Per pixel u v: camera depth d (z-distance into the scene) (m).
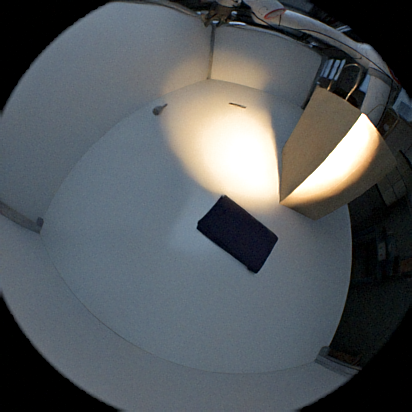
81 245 0.207
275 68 0.643
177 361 0.117
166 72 0.502
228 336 0.159
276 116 0.574
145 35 0.173
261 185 0.322
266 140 0.425
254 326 0.170
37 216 0.175
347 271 0.212
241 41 0.485
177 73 0.587
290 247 0.251
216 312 0.186
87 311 0.130
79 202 0.257
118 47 0.145
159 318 0.169
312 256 0.241
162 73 0.483
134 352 0.101
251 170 0.343
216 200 0.292
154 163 0.330
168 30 0.218
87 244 0.212
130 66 0.282
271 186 0.324
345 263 0.226
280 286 0.211
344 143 0.103
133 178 0.304
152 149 0.357
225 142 0.391
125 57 0.219
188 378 0.074
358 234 0.660
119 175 0.306
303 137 0.237
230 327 0.170
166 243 0.241
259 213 0.285
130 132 0.403
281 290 0.207
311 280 0.213
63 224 0.218
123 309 0.164
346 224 0.290
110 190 0.283
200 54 0.604
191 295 0.199
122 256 0.217
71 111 0.192
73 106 0.187
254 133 0.438
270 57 0.553
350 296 0.598
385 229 0.344
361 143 0.082
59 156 0.231
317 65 0.375
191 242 0.246
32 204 0.147
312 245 0.254
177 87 0.695
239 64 0.742
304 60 0.410
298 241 0.259
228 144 0.387
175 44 0.354
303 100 0.799
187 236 0.251
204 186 0.306
